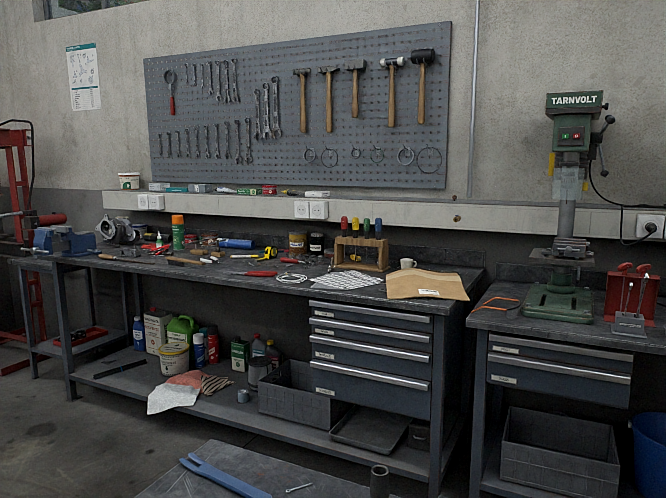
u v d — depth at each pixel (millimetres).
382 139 2476
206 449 921
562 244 1744
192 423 2713
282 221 2844
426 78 2330
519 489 1901
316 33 2558
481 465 1935
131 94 3192
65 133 3531
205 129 2936
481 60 2229
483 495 2127
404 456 2113
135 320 3254
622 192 2073
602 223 1965
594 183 2113
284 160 2747
